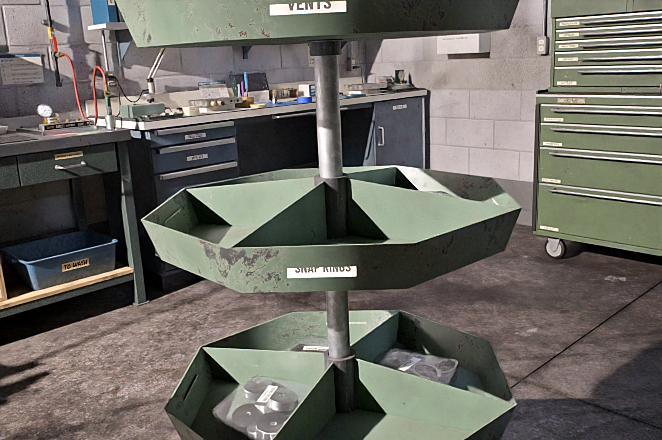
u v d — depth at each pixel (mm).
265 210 1441
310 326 1805
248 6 948
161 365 2701
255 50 4490
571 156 3518
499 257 3869
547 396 2324
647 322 2890
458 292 3348
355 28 959
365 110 4531
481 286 3416
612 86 3410
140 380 2582
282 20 957
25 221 3585
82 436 2212
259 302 3341
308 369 1496
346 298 1405
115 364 2729
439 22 1004
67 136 2995
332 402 1429
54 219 3694
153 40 1119
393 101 4599
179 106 4118
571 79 3534
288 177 1710
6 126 3251
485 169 4663
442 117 4840
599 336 2776
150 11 1078
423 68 4868
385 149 4614
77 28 3629
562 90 3564
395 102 4615
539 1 4124
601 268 3601
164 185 3431
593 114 3386
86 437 2205
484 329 2897
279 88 4655
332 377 1421
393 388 1410
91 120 3224
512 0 1101
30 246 3343
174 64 4077
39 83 3534
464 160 4774
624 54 3311
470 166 4749
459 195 1538
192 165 3532
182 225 1430
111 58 3789
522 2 4206
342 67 5089
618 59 3337
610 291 3266
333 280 1054
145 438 2183
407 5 941
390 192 1301
